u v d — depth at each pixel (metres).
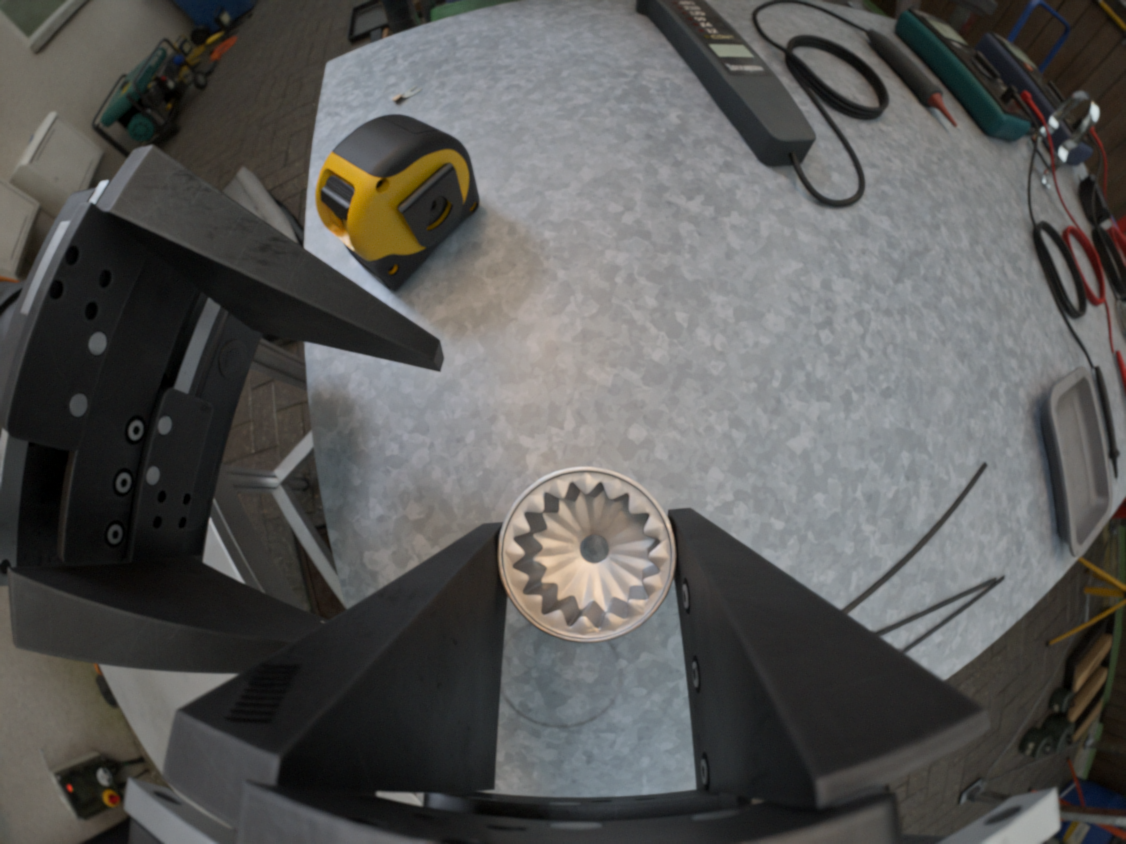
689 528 0.095
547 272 0.209
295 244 0.083
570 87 0.233
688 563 0.084
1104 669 0.612
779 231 0.207
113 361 0.065
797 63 0.218
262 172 1.232
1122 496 0.156
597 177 0.217
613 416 0.195
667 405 0.195
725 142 0.219
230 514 0.286
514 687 0.176
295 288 0.084
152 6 1.043
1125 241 0.182
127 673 0.234
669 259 0.207
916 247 0.203
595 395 0.197
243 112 1.341
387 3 0.270
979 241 0.202
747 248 0.206
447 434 0.198
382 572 0.188
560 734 0.171
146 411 0.080
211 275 0.077
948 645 0.162
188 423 0.096
